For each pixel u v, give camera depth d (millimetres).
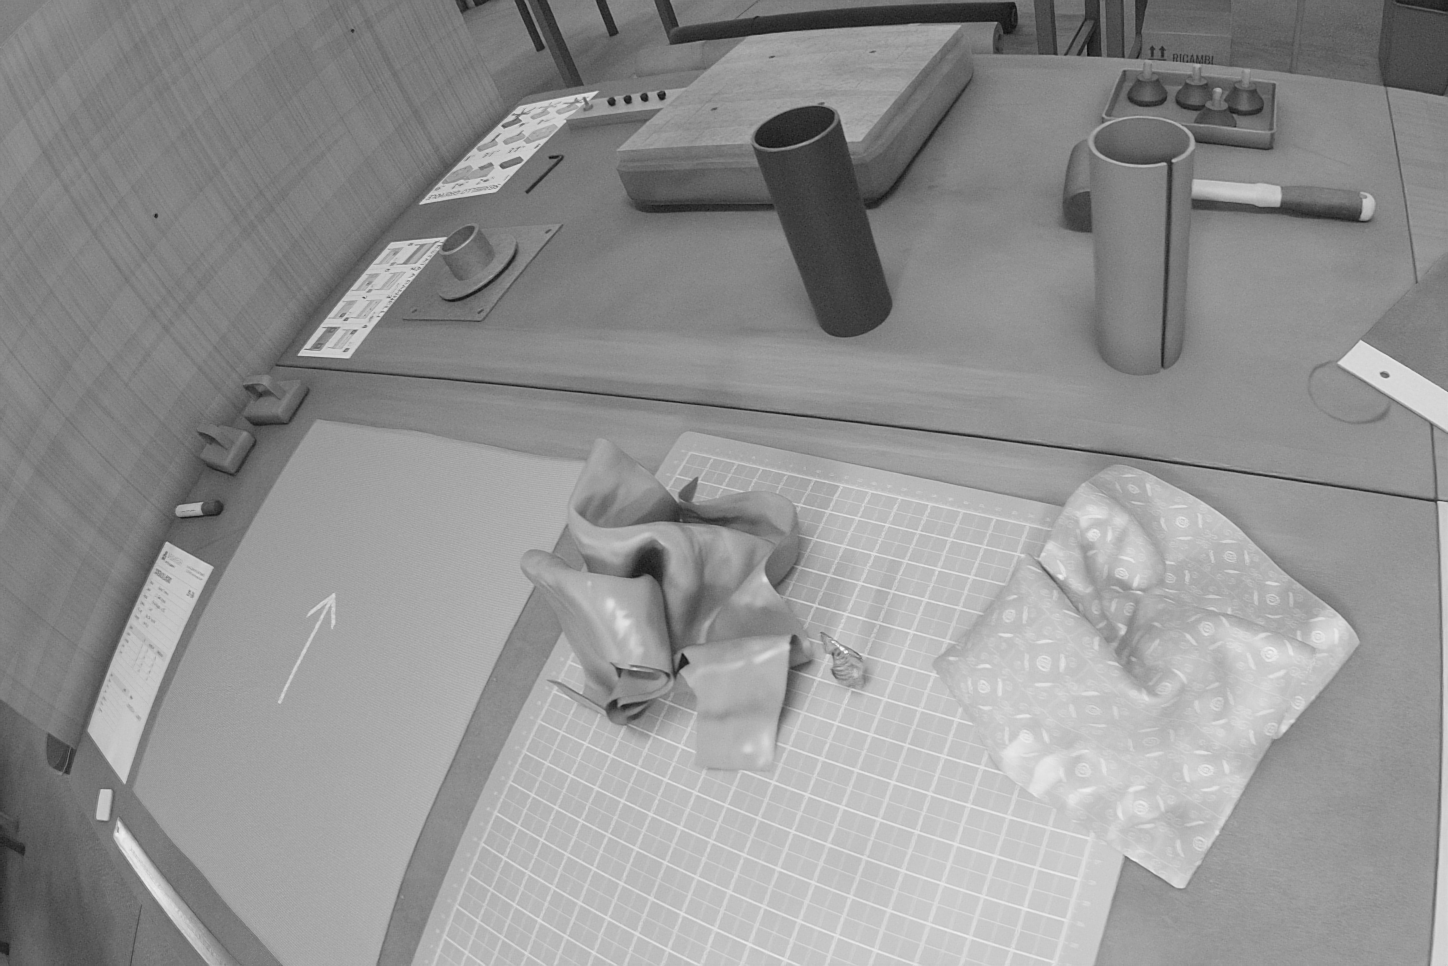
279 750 470
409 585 562
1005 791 463
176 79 475
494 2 4672
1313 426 612
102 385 488
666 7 2547
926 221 784
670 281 761
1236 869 434
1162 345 666
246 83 598
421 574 568
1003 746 463
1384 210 772
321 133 763
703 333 709
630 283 767
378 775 464
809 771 472
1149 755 459
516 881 426
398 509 611
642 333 717
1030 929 417
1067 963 406
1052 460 603
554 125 1040
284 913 392
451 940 399
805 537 570
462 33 962
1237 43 2379
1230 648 458
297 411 713
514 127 1066
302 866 416
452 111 1002
